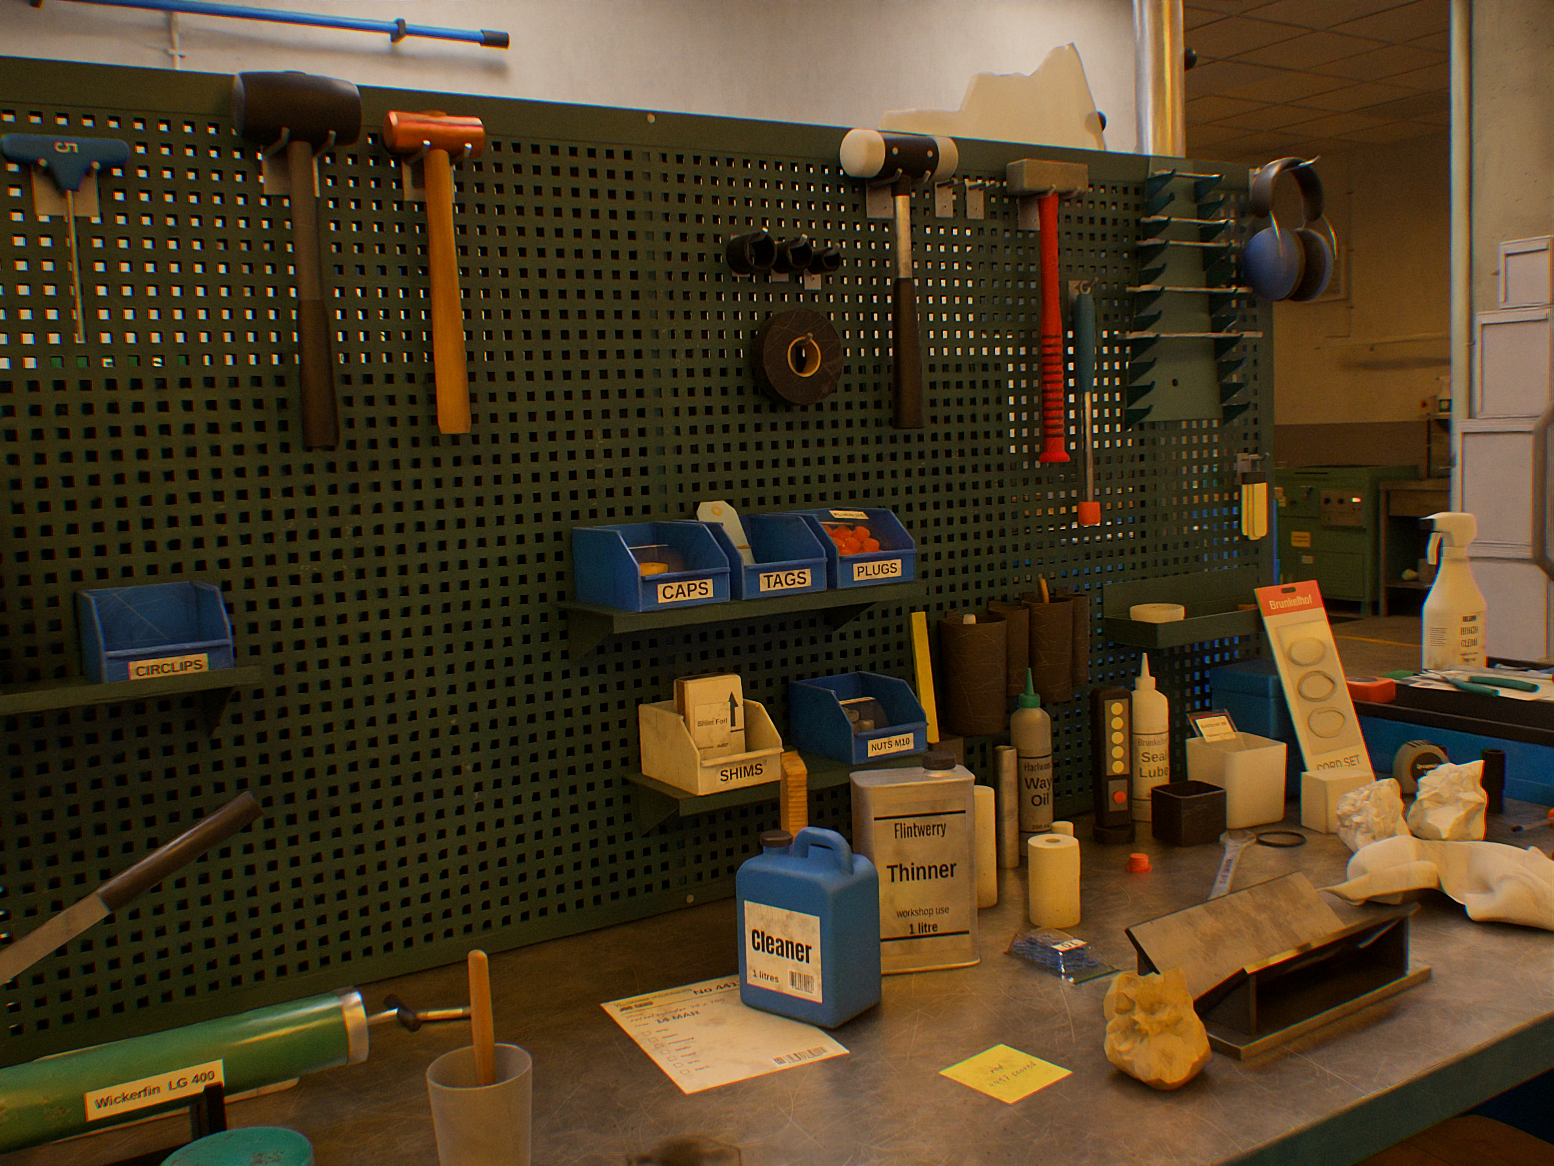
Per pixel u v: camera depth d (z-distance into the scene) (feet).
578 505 4.881
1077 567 6.120
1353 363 33.586
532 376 4.840
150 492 4.162
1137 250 6.188
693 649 5.154
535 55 14.544
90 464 4.073
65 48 12.290
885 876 4.465
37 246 3.965
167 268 4.147
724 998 4.359
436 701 4.660
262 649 4.359
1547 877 4.778
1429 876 4.803
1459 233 16.513
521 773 4.833
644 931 4.982
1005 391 5.846
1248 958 4.218
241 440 4.287
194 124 4.226
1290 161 6.310
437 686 4.659
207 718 4.276
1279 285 6.283
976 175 5.696
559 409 4.822
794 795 4.475
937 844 4.479
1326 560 32.265
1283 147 32.415
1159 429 6.328
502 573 4.752
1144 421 6.261
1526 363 7.705
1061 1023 4.076
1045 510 6.002
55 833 4.150
